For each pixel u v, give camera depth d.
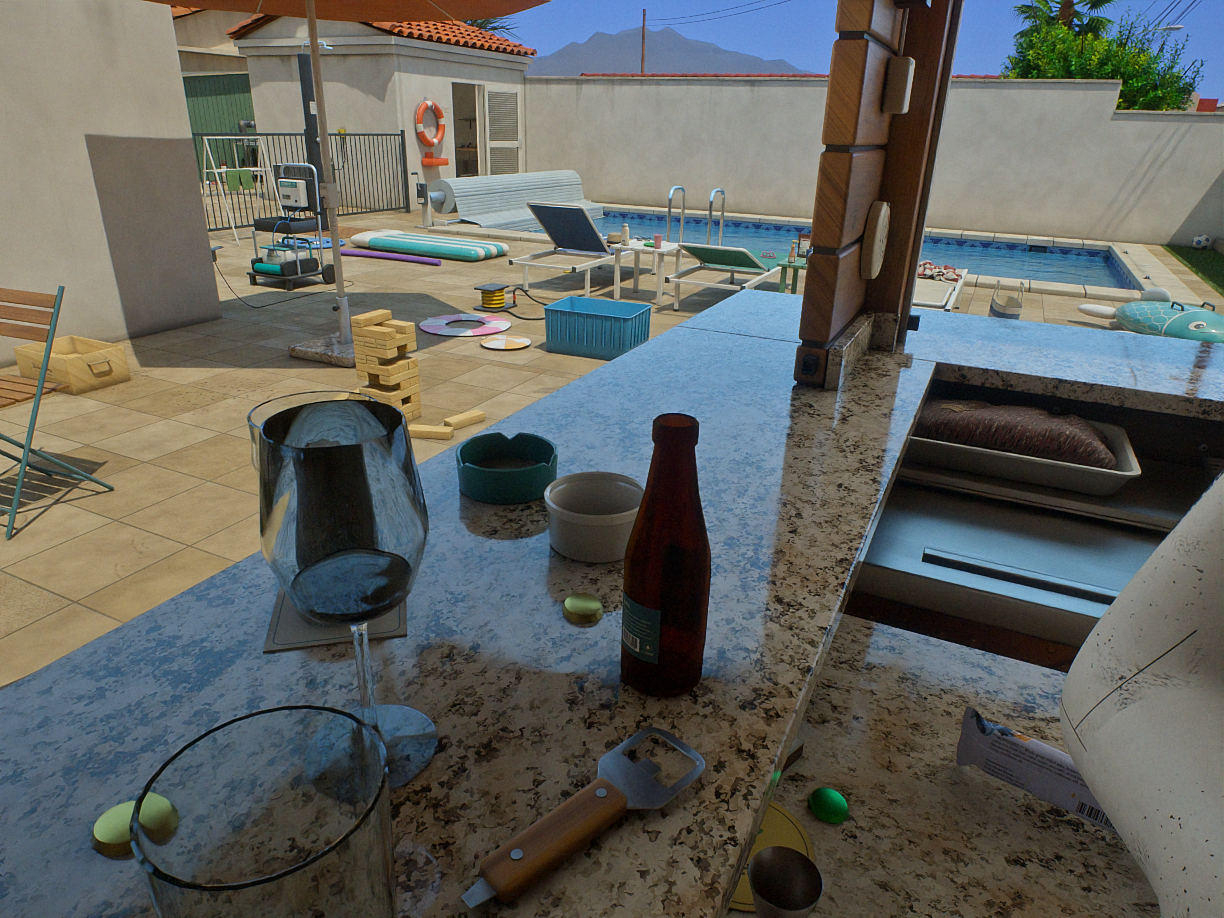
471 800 0.419
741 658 0.537
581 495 0.707
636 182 14.675
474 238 10.117
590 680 0.512
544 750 0.453
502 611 0.581
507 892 0.358
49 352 2.782
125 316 5.168
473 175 14.694
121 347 4.343
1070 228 11.938
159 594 2.474
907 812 0.633
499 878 0.361
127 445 3.566
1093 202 11.698
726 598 0.605
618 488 0.703
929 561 0.957
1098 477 1.072
